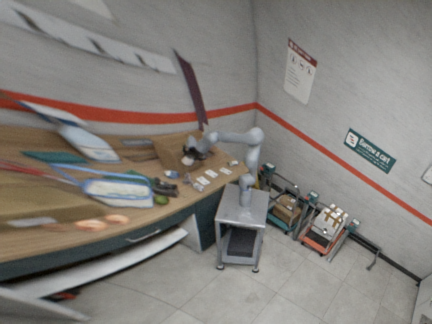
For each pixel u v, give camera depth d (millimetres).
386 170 2563
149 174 1785
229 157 2240
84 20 1584
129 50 1665
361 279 3134
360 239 3374
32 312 1777
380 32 1854
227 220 1814
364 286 3087
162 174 1827
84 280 1750
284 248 2891
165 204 1667
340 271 3057
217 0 1923
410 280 3545
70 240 1409
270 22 2109
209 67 1996
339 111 2348
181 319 2021
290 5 1994
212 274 2343
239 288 2380
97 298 1956
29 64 1554
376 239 3316
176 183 1829
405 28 1793
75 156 1653
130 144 1840
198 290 2203
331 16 1918
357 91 2169
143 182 1724
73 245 1414
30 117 1620
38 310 1718
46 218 1397
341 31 1939
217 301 2220
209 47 1949
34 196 1401
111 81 1683
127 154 1821
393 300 3167
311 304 2615
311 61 2146
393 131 2286
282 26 2086
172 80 1851
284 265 2753
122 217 1540
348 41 1957
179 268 2244
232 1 1998
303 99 2396
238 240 2346
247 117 2625
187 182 1855
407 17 1763
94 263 1813
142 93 1776
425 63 1864
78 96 1648
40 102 1608
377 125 2304
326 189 3053
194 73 1867
